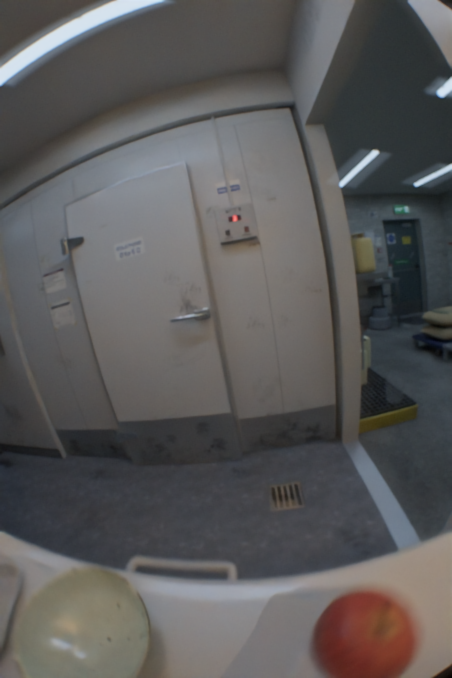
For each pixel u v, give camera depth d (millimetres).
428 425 1340
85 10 393
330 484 1185
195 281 1325
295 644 86
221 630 154
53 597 157
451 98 884
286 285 1368
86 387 1674
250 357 1492
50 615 137
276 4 497
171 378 1478
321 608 106
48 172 1272
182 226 1259
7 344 1623
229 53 841
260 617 131
